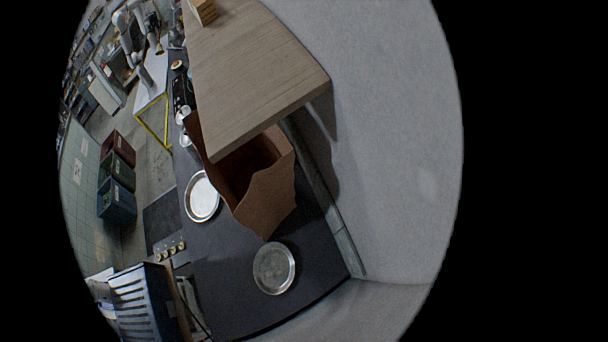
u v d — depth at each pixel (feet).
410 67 0.366
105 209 4.422
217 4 1.538
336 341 0.678
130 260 5.086
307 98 0.881
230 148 0.868
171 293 1.669
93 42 8.700
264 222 1.606
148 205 5.848
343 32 0.620
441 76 0.253
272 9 1.219
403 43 0.357
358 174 0.940
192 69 1.164
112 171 5.067
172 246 3.487
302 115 1.587
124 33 3.174
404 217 0.585
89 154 5.075
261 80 0.958
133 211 5.617
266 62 1.008
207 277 1.962
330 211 1.644
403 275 0.638
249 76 0.992
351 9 0.513
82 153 4.606
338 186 1.326
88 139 5.184
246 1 1.412
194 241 2.185
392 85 0.474
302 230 1.963
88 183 4.608
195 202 2.404
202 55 1.203
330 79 0.864
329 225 1.866
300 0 0.811
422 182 0.436
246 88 0.960
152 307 1.261
